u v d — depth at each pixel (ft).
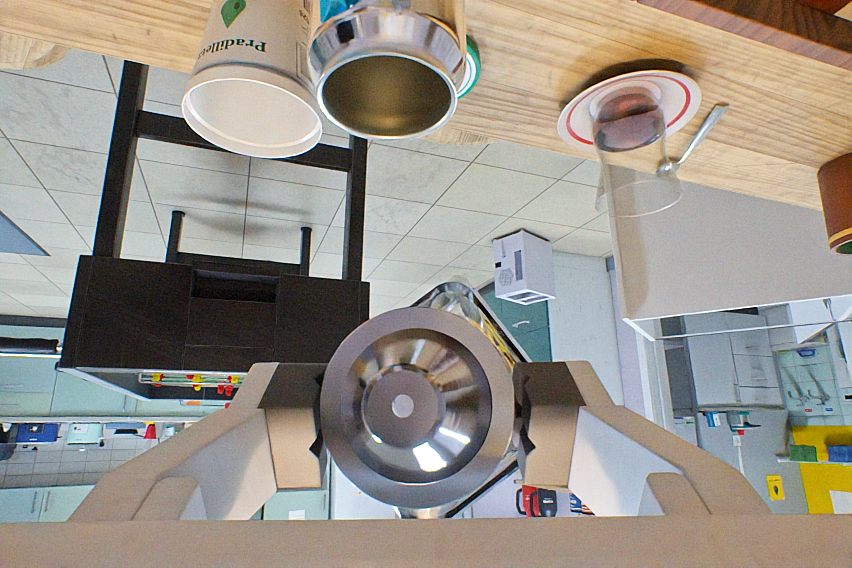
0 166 6.310
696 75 1.212
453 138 3.178
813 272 3.636
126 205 4.072
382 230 8.531
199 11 1.007
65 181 6.707
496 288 8.687
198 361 3.776
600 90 1.208
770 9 0.936
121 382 5.004
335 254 9.652
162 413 14.740
